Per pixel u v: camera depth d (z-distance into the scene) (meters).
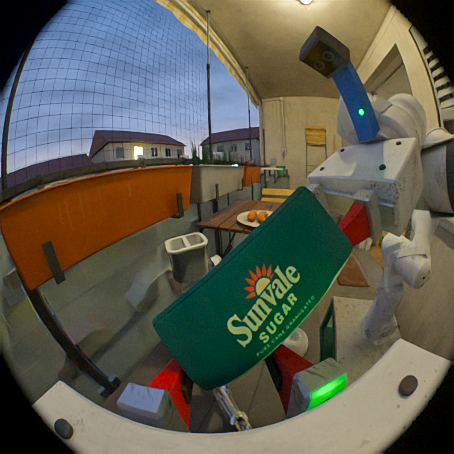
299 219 0.058
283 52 1.116
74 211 0.184
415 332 0.279
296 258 0.053
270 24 0.711
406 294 0.504
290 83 1.822
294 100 2.277
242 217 0.776
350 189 0.102
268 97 2.454
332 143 2.236
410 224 1.161
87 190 0.205
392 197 0.059
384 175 0.062
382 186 0.065
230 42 1.027
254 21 0.699
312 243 0.055
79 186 0.186
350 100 0.093
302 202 0.060
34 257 0.103
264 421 0.155
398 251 0.273
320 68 0.092
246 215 0.818
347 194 0.106
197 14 0.559
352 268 1.350
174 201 0.468
